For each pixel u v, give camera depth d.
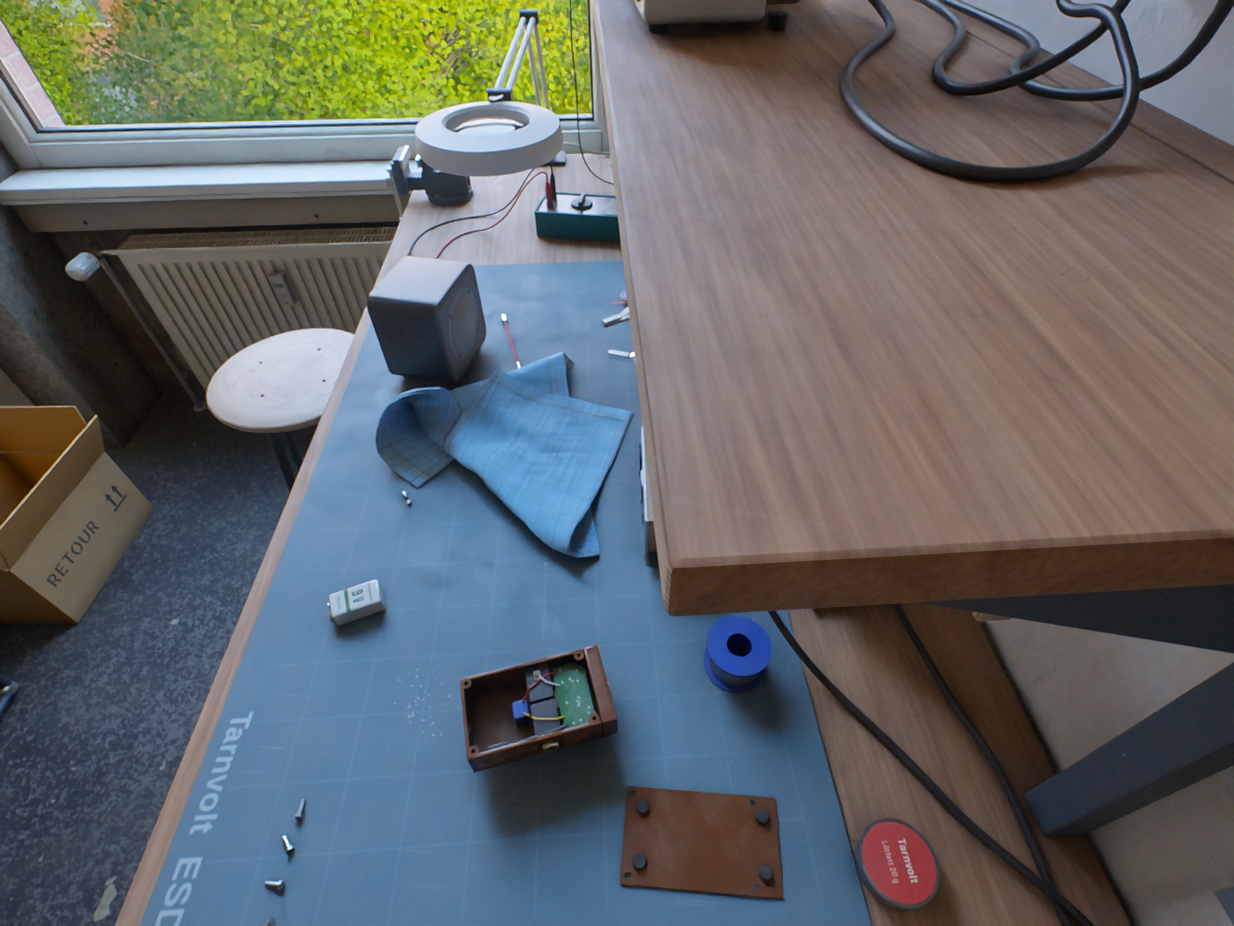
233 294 1.796
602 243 1.085
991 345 0.210
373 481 0.700
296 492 0.692
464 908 0.429
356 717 0.519
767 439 0.179
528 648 0.561
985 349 0.208
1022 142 0.336
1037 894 0.436
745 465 0.172
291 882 0.439
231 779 0.486
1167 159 0.320
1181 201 0.286
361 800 0.476
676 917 0.425
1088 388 0.194
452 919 0.425
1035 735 0.511
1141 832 0.427
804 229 0.267
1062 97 0.368
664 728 0.512
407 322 0.736
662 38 0.486
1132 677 0.428
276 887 0.437
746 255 0.252
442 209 1.177
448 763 0.494
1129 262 0.248
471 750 0.457
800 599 0.163
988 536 0.155
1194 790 0.386
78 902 1.176
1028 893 0.437
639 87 0.402
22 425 1.611
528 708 0.500
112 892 1.187
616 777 0.487
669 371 0.200
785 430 0.181
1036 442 0.178
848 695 0.534
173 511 1.828
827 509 0.161
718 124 0.355
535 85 1.194
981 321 0.219
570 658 0.515
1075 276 0.240
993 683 0.541
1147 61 0.394
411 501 0.680
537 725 0.476
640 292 0.233
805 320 0.220
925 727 0.515
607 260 1.045
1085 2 0.441
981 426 0.182
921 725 0.516
